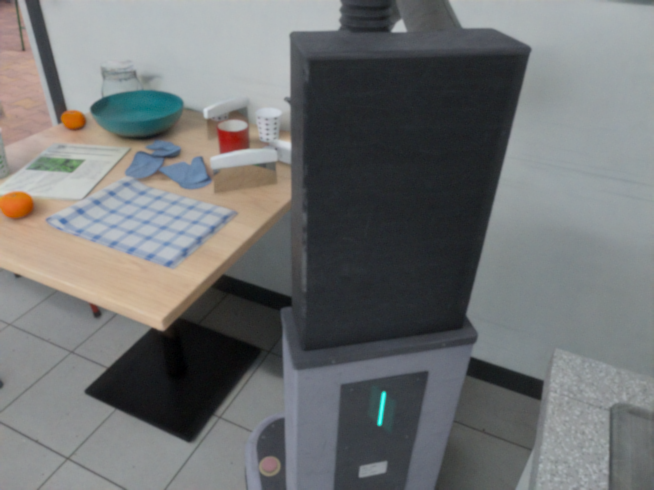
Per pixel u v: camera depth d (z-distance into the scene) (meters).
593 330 1.456
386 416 0.775
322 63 0.474
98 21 1.633
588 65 1.131
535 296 1.479
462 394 1.676
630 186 1.222
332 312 0.653
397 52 0.484
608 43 1.095
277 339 1.851
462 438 1.541
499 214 1.398
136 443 1.491
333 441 0.784
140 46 1.614
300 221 0.584
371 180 0.557
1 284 2.047
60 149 1.356
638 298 1.353
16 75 4.173
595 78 1.138
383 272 0.634
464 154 0.564
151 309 0.872
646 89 1.108
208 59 1.534
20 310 1.929
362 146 0.531
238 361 1.720
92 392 1.597
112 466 1.430
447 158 0.562
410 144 0.542
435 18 0.779
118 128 1.360
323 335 0.672
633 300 1.362
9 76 4.147
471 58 0.504
